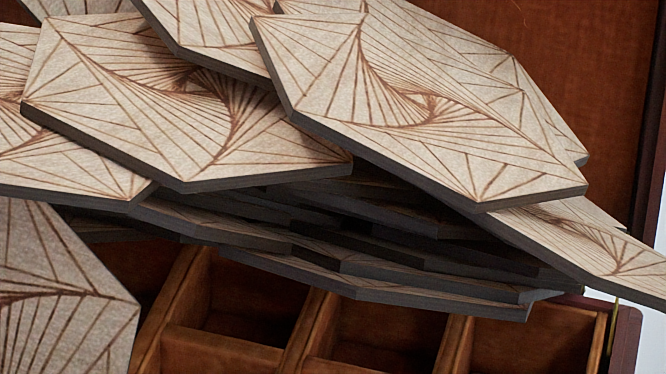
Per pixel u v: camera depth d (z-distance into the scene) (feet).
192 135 1.439
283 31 1.532
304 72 1.471
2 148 1.379
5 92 1.463
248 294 1.933
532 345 1.863
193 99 1.496
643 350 1.999
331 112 1.421
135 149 1.397
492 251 1.599
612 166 1.842
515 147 1.510
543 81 1.818
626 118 1.812
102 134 1.407
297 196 1.565
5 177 1.341
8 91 1.466
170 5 1.536
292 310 1.927
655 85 1.747
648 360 1.986
